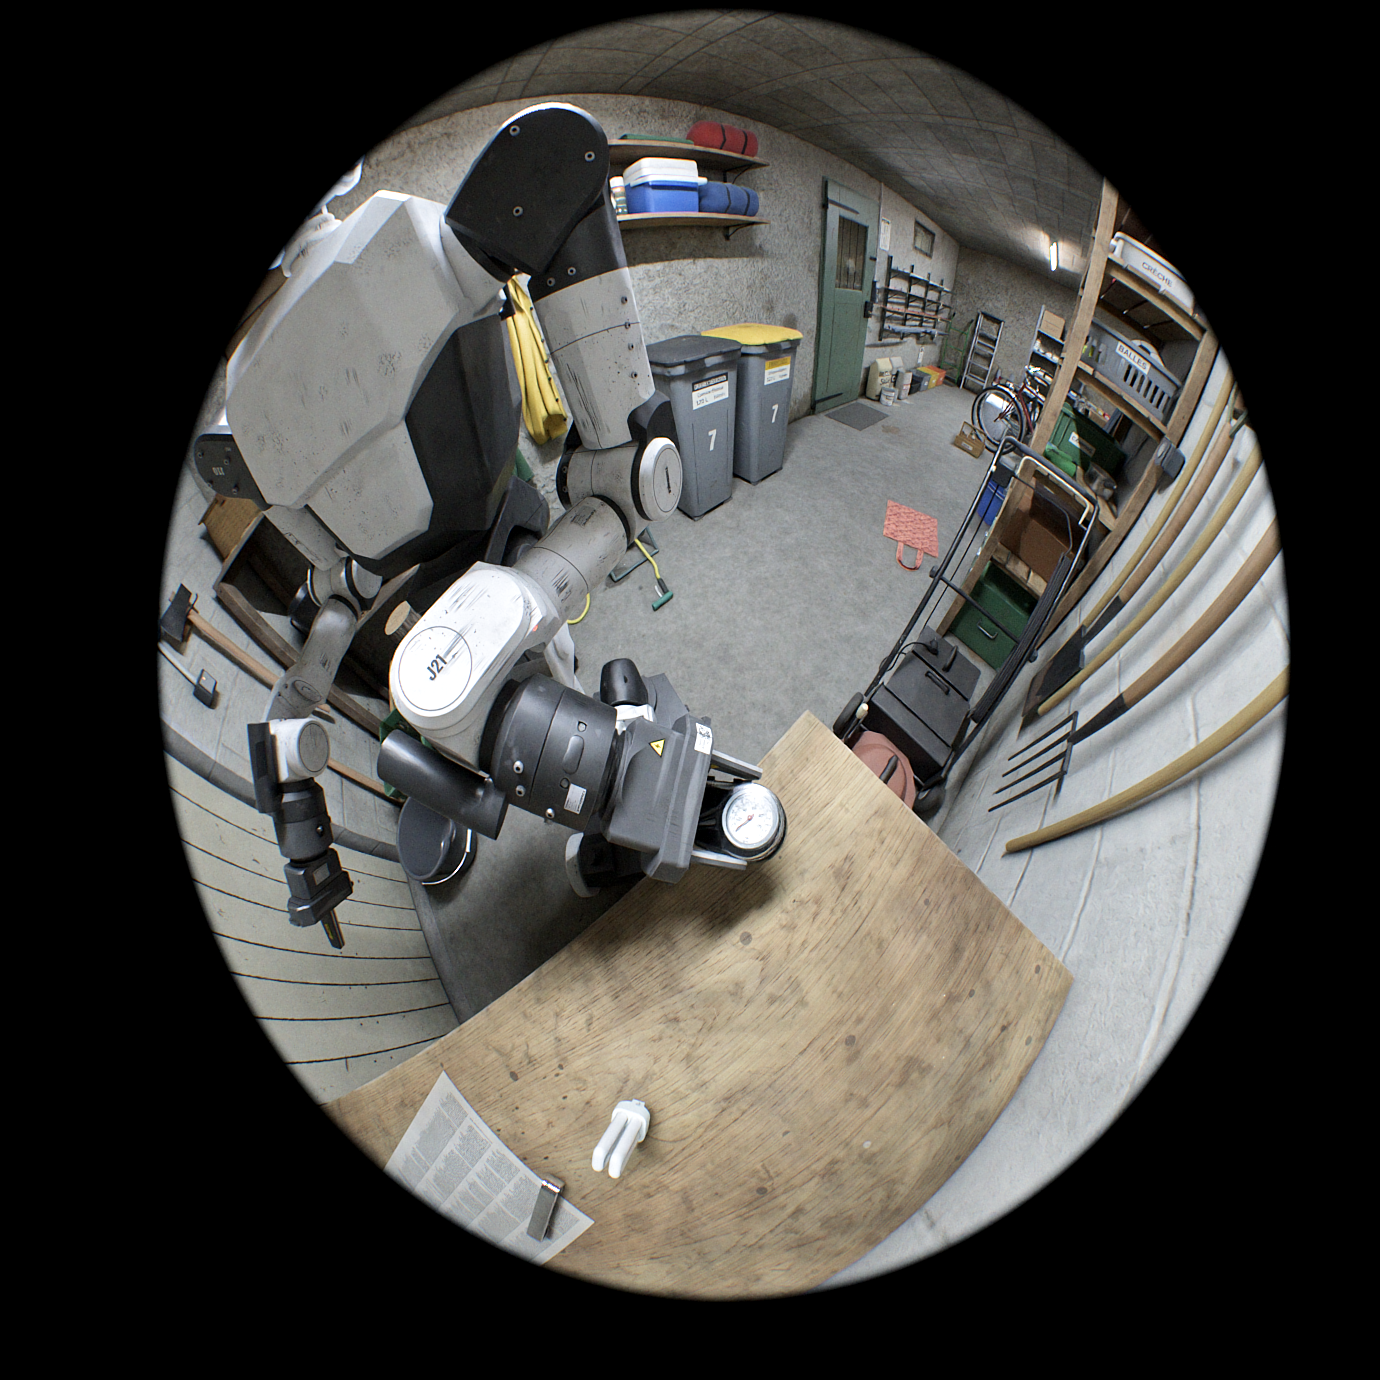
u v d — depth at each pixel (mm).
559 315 180
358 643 1136
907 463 2366
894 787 891
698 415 1489
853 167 1157
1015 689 1092
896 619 1530
